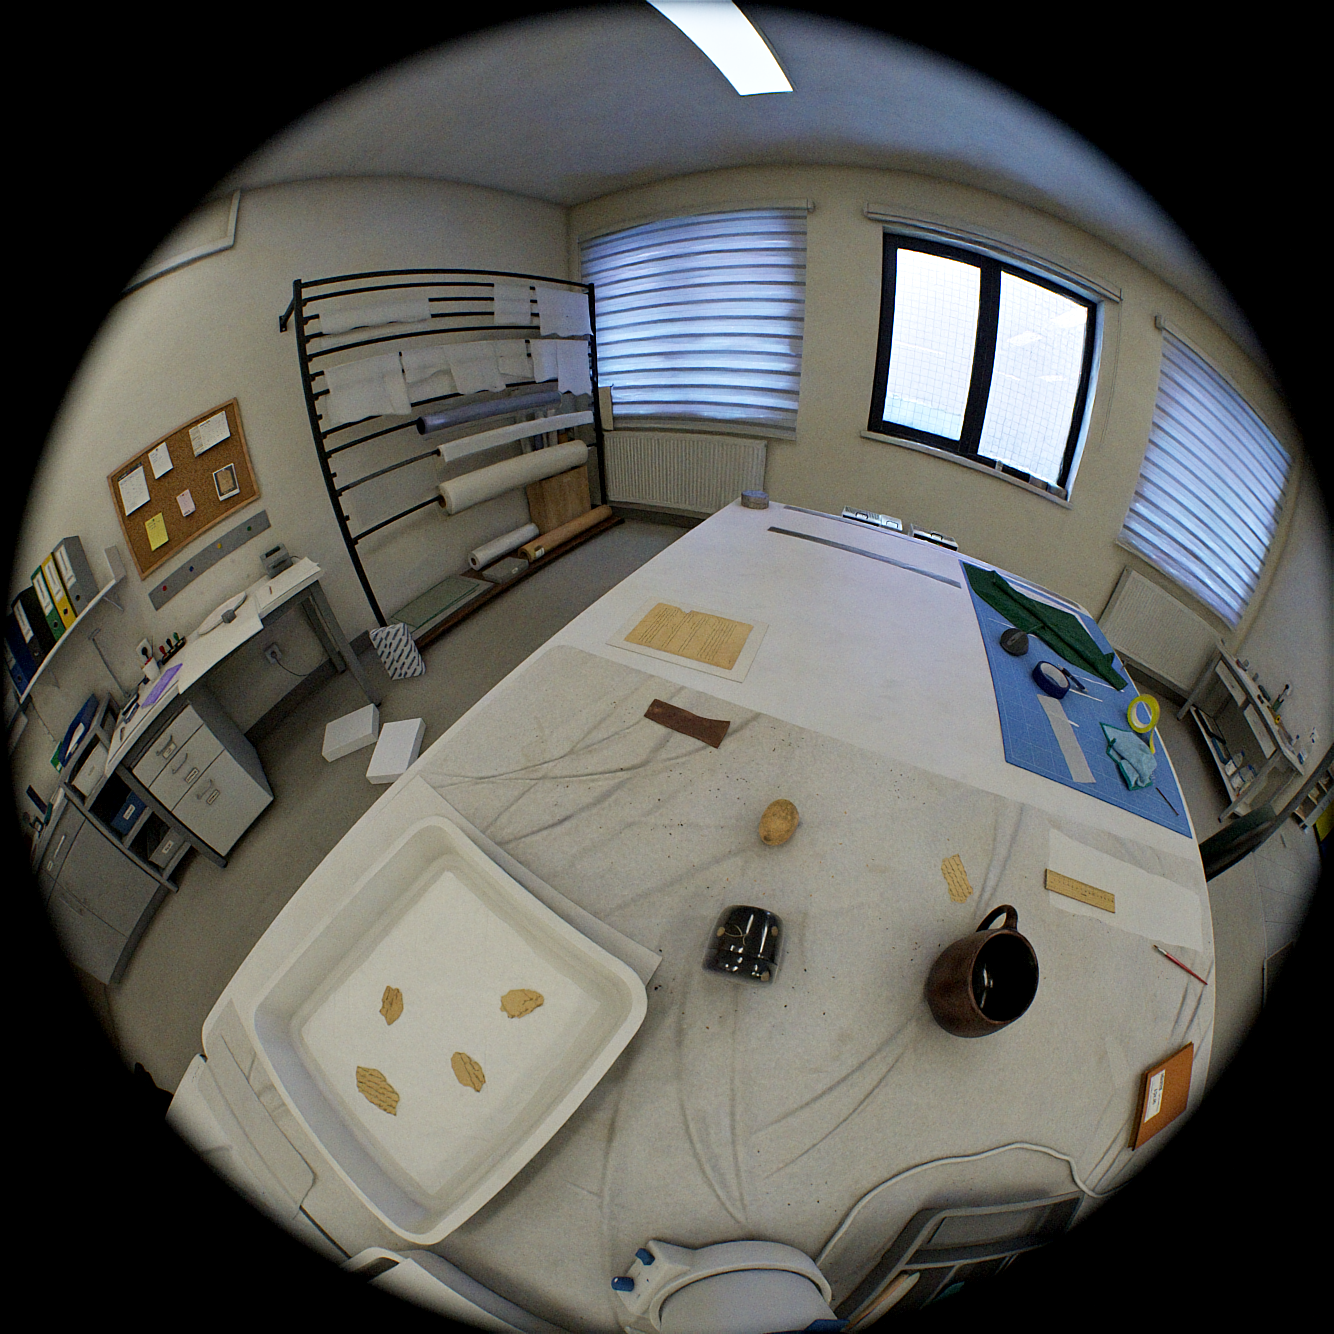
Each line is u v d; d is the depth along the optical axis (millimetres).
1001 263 848
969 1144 105
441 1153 120
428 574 2235
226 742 871
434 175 618
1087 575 1660
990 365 1382
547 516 2808
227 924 617
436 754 482
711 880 368
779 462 2457
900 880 350
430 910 315
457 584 2295
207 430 600
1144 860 265
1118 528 1337
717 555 946
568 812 428
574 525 2764
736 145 772
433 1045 208
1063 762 435
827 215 1121
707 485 2708
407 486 1845
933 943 289
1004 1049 175
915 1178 97
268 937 232
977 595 849
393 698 1618
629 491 3033
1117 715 499
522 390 2278
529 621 2085
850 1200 97
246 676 1220
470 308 1550
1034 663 632
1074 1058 123
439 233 1003
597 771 472
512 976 278
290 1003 173
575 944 270
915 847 377
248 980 176
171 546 640
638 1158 155
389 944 276
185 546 720
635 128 618
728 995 278
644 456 2769
